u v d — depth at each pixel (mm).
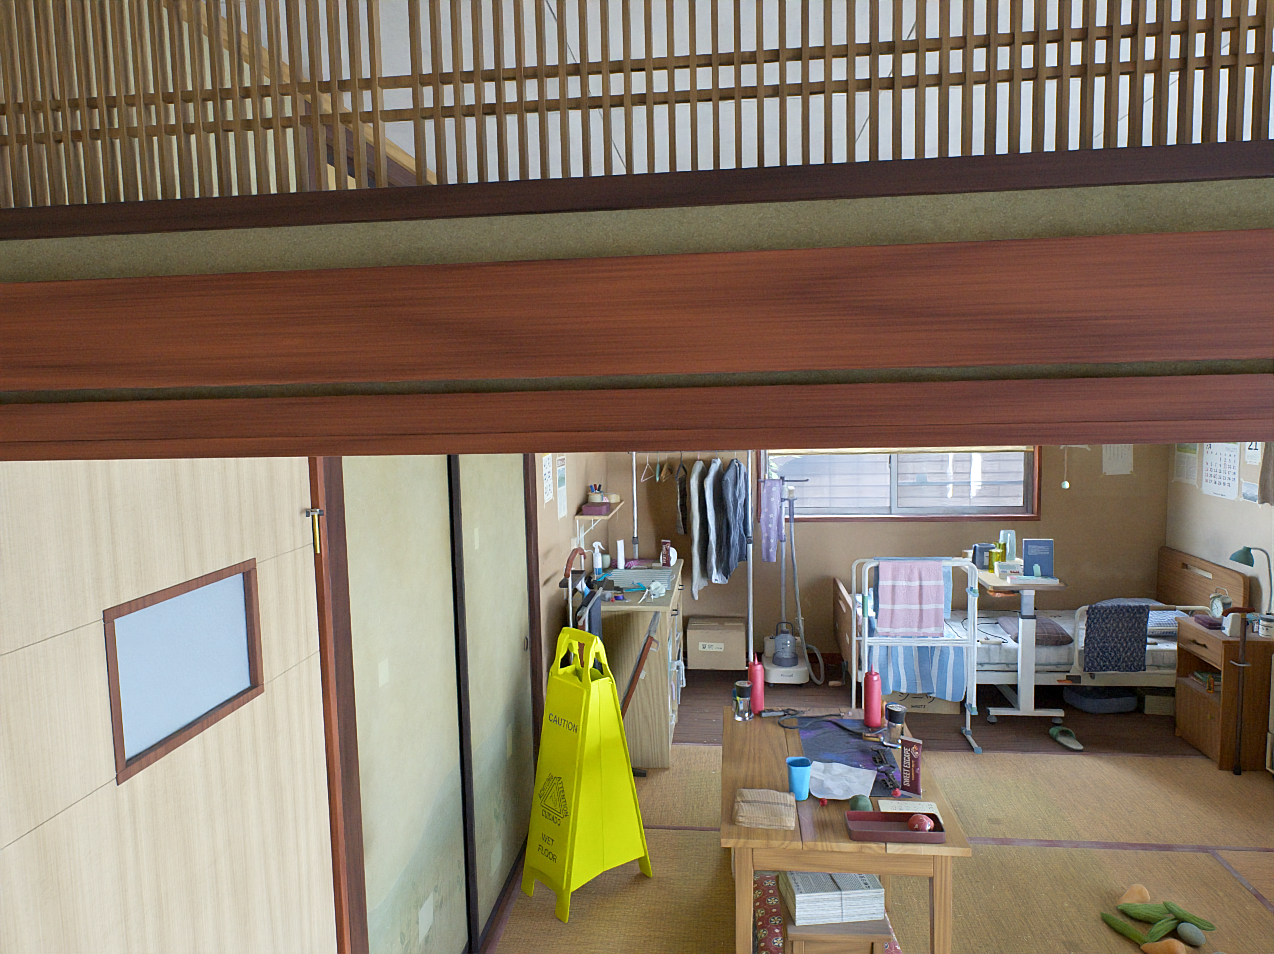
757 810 2156
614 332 592
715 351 586
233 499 1422
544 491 3753
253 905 1465
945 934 2084
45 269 670
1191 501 4974
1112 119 597
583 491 4745
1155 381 564
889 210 592
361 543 2005
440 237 631
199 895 1319
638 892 3065
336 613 1751
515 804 3240
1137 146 565
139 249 659
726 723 2819
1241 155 557
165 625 1270
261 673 1494
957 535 5415
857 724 2778
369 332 613
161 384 636
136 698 1207
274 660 1542
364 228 637
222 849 1379
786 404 593
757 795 2229
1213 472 4737
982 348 565
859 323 573
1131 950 2690
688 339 587
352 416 631
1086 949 2700
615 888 3094
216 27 670
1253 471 4379
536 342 600
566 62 644
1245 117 2013
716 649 5225
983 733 4398
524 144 646
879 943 2145
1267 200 564
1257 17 582
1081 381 569
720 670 5493
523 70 643
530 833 3089
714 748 4292
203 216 643
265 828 1506
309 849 1660
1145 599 5020
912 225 591
